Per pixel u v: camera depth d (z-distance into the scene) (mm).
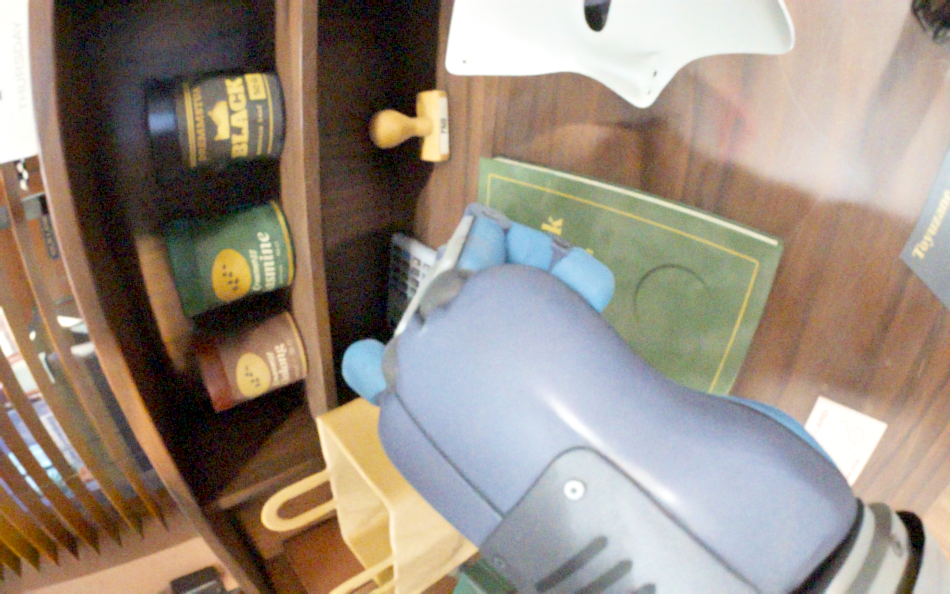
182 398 387
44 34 113
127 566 410
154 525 482
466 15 207
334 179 413
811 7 107
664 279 211
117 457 391
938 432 74
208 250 261
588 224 246
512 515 54
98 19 209
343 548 592
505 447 54
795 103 135
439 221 403
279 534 578
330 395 344
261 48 272
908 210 92
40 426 329
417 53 361
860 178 114
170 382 372
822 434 147
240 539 524
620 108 224
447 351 61
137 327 313
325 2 325
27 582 300
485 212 102
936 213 76
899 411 101
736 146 171
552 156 278
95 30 212
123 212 287
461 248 79
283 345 334
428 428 67
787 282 162
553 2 186
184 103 211
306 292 304
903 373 101
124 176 277
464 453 61
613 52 187
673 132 201
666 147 207
